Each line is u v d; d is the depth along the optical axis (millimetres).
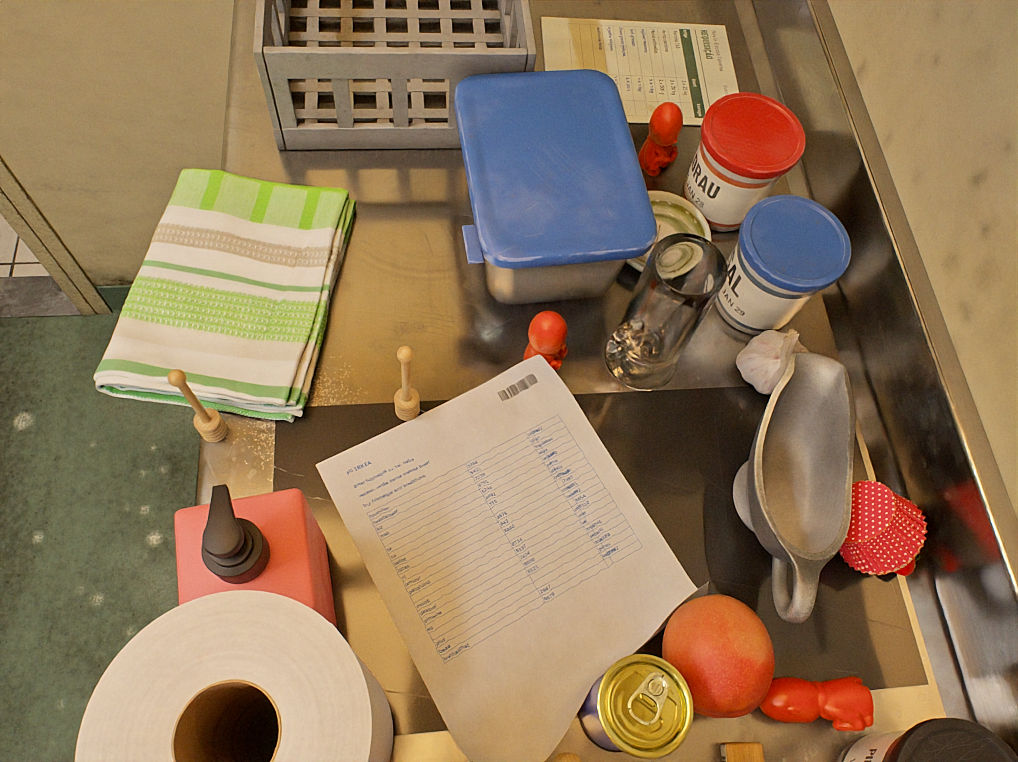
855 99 719
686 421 676
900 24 663
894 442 663
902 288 643
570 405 667
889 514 582
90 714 337
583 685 569
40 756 1307
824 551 557
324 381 663
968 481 576
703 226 741
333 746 341
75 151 1231
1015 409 555
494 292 715
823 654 603
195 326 657
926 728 491
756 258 633
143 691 343
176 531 476
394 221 738
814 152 772
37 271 1686
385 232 732
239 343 655
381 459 637
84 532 1466
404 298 704
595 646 590
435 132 757
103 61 1080
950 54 604
